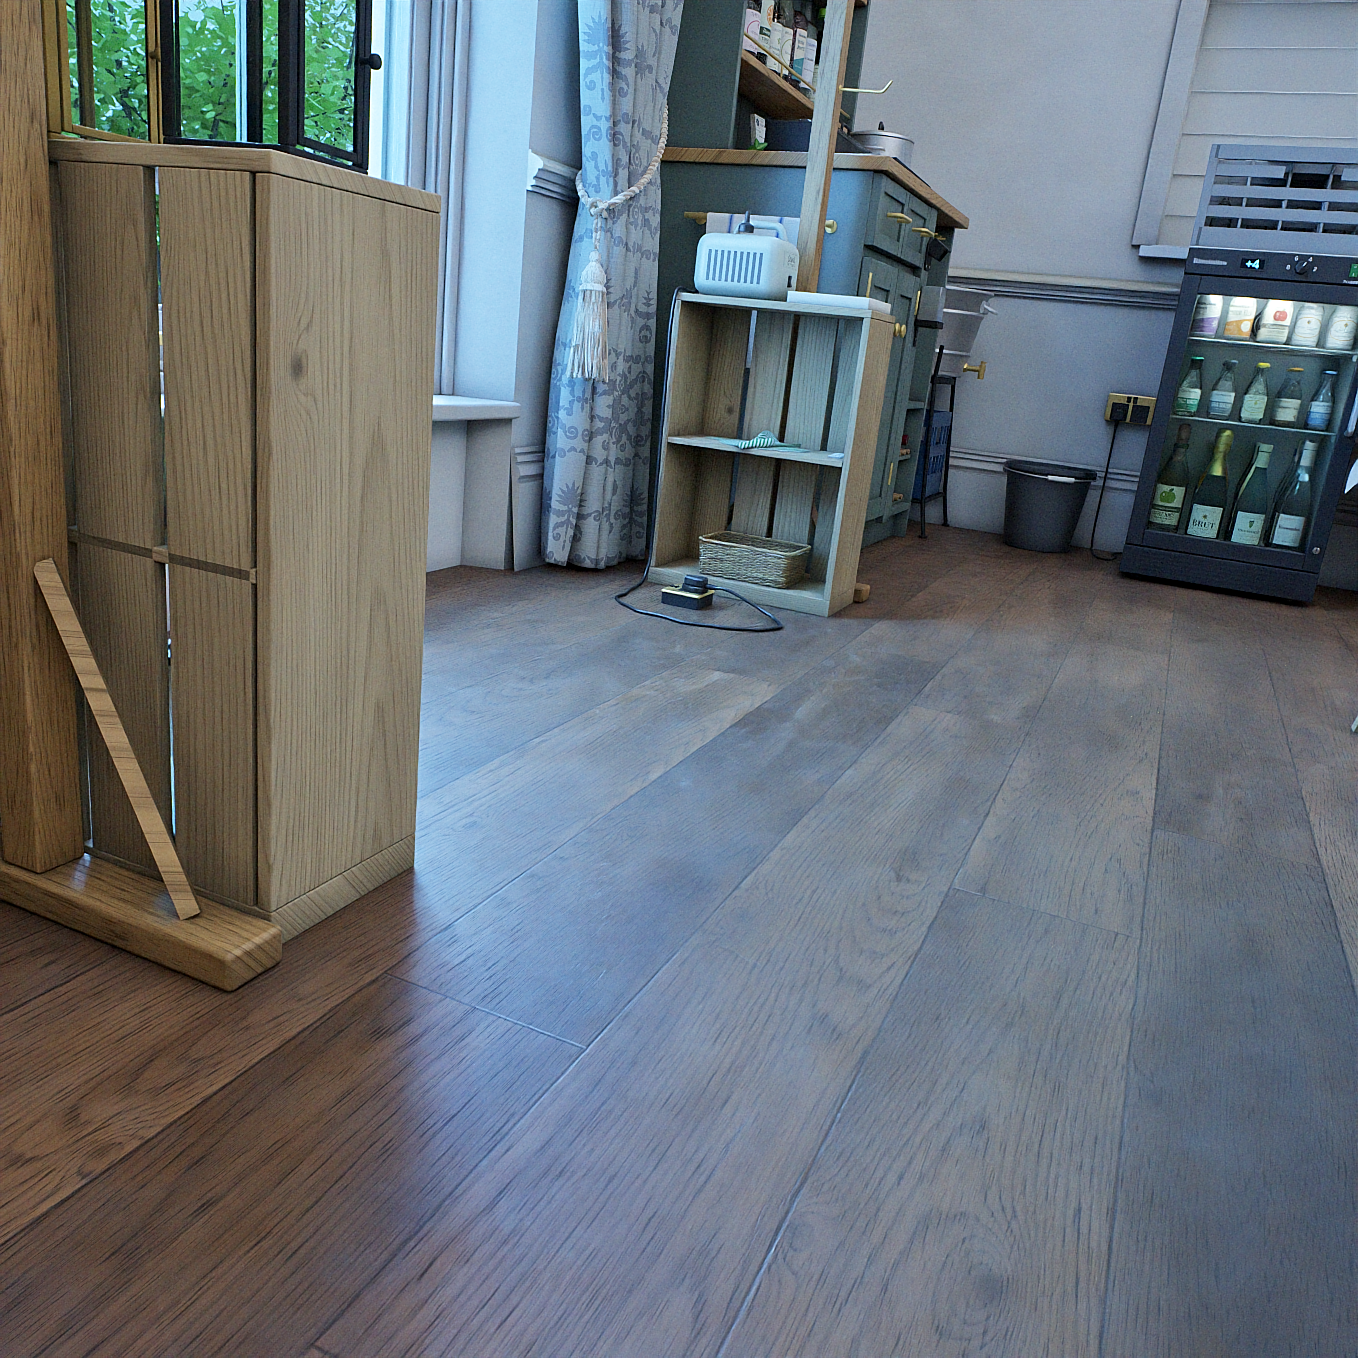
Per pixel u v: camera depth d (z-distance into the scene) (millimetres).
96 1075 768
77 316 866
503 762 1390
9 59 784
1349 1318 677
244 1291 614
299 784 923
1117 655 2294
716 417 2543
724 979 967
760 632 2166
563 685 1715
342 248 840
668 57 2374
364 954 946
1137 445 3657
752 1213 709
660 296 2732
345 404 879
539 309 2386
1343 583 3481
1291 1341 656
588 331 2286
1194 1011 997
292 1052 813
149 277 833
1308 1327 668
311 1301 613
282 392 815
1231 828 1433
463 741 1445
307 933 968
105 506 899
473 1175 715
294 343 816
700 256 2313
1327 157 2818
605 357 2318
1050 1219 731
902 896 1153
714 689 1777
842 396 2417
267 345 797
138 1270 620
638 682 1771
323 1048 821
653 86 2301
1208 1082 896
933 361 3413
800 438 2475
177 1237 644
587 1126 770
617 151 2245
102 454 887
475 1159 729
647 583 2489
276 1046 818
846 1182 744
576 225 2338
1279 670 2317
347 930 980
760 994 951
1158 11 3373
